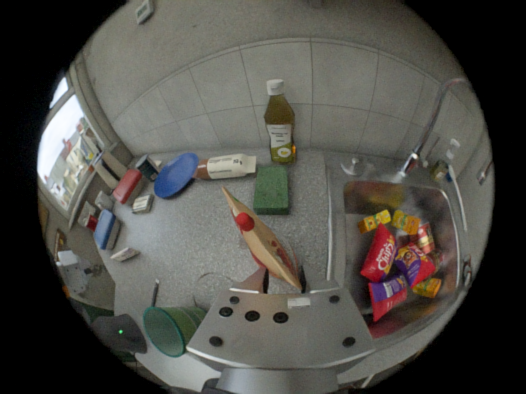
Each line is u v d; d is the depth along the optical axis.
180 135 0.448
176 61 0.222
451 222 0.137
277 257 0.070
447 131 0.138
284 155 0.334
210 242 0.267
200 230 0.287
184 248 0.263
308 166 0.351
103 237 0.229
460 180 0.179
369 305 0.221
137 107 0.340
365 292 0.252
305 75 0.230
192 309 0.151
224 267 0.231
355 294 0.259
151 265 0.237
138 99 0.309
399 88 0.163
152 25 0.097
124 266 0.228
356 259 0.323
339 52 0.165
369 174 0.300
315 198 0.292
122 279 0.199
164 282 0.211
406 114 0.201
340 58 0.175
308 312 0.050
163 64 0.223
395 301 0.150
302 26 0.142
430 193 0.235
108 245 0.246
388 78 0.161
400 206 0.324
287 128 0.272
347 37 0.133
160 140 0.487
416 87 0.131
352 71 0.189
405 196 0.285
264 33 0.170
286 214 0.278
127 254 0.230
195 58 0.222
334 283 0.075
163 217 0.324
